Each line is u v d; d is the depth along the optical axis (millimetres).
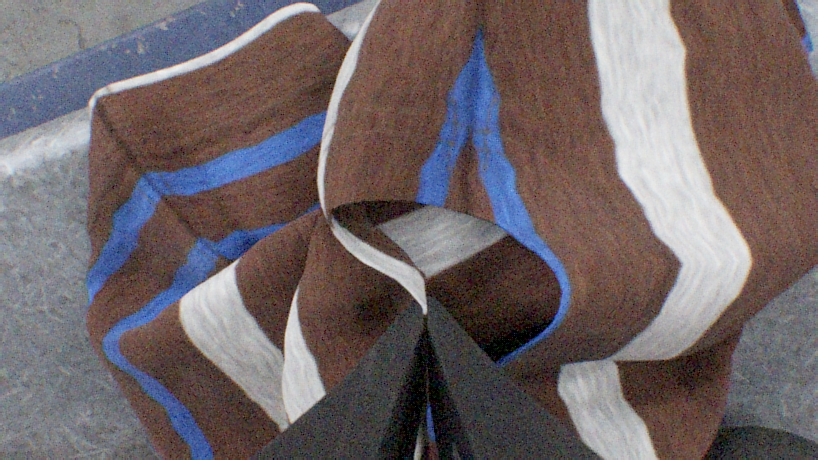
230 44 137
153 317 154
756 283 113
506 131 120
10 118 198
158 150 138
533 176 122
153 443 172
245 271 132
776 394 169
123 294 156
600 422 147
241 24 183
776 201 116
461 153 118
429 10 111
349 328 130
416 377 105
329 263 125
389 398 84
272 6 181
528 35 115
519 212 118
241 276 132
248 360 144
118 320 152
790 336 161
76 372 174
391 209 123
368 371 92
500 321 130
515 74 117
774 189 118
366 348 132
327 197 109
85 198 151
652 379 149
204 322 135
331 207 107
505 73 116
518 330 130
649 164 119
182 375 150
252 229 143
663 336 118
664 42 116
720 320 118
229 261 139
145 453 186
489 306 129
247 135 138
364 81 111
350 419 79
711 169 118
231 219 143
